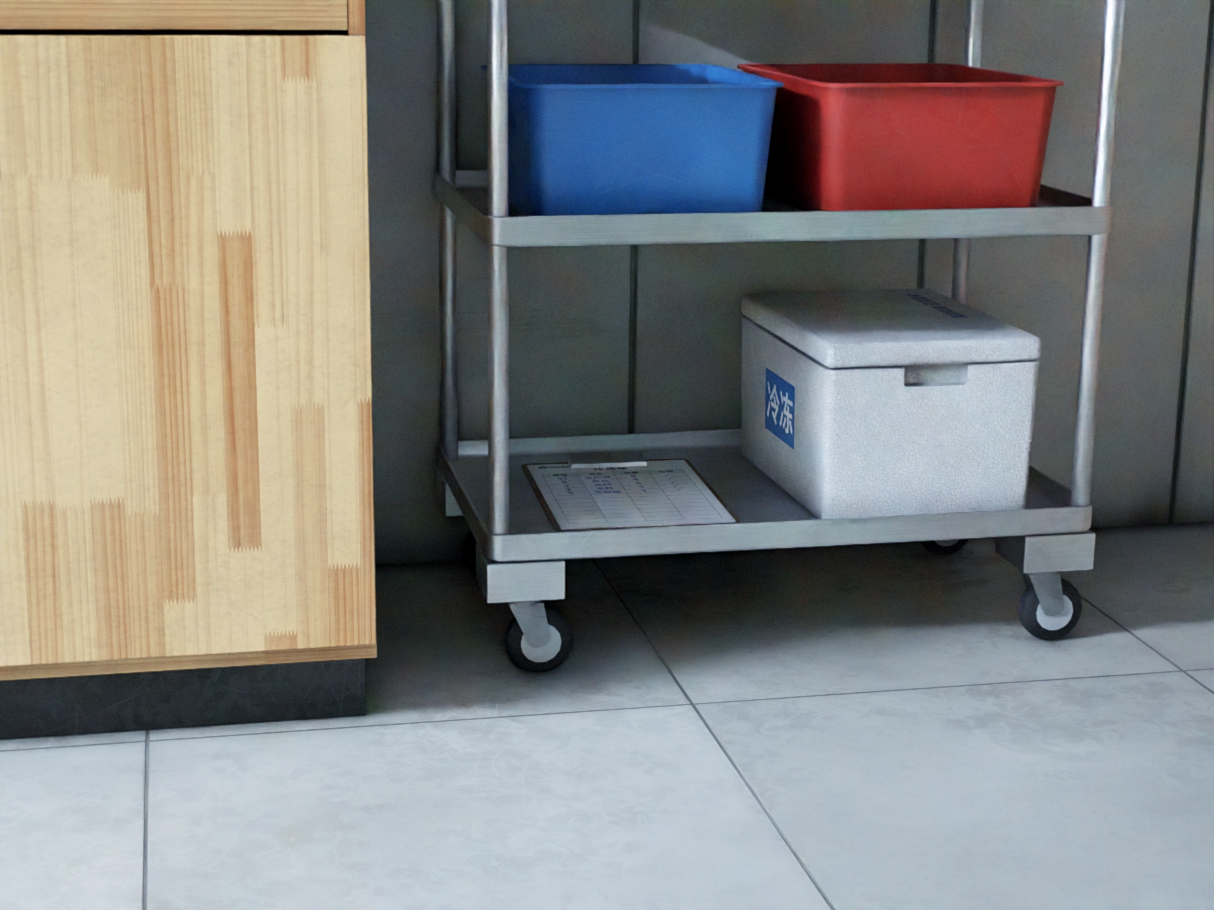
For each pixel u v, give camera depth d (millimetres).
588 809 2024
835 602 2661
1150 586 2742
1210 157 2905
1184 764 2151
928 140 2354
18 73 1964
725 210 2328
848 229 2302
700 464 2710
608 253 2756
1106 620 2603
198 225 2033
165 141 2007
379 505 2774
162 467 2084
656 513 2463
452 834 1965
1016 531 2437
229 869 1886
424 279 2712
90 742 2177
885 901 1838
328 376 2097
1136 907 1832
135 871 1880
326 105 2031
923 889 1862
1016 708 2302
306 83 2022
